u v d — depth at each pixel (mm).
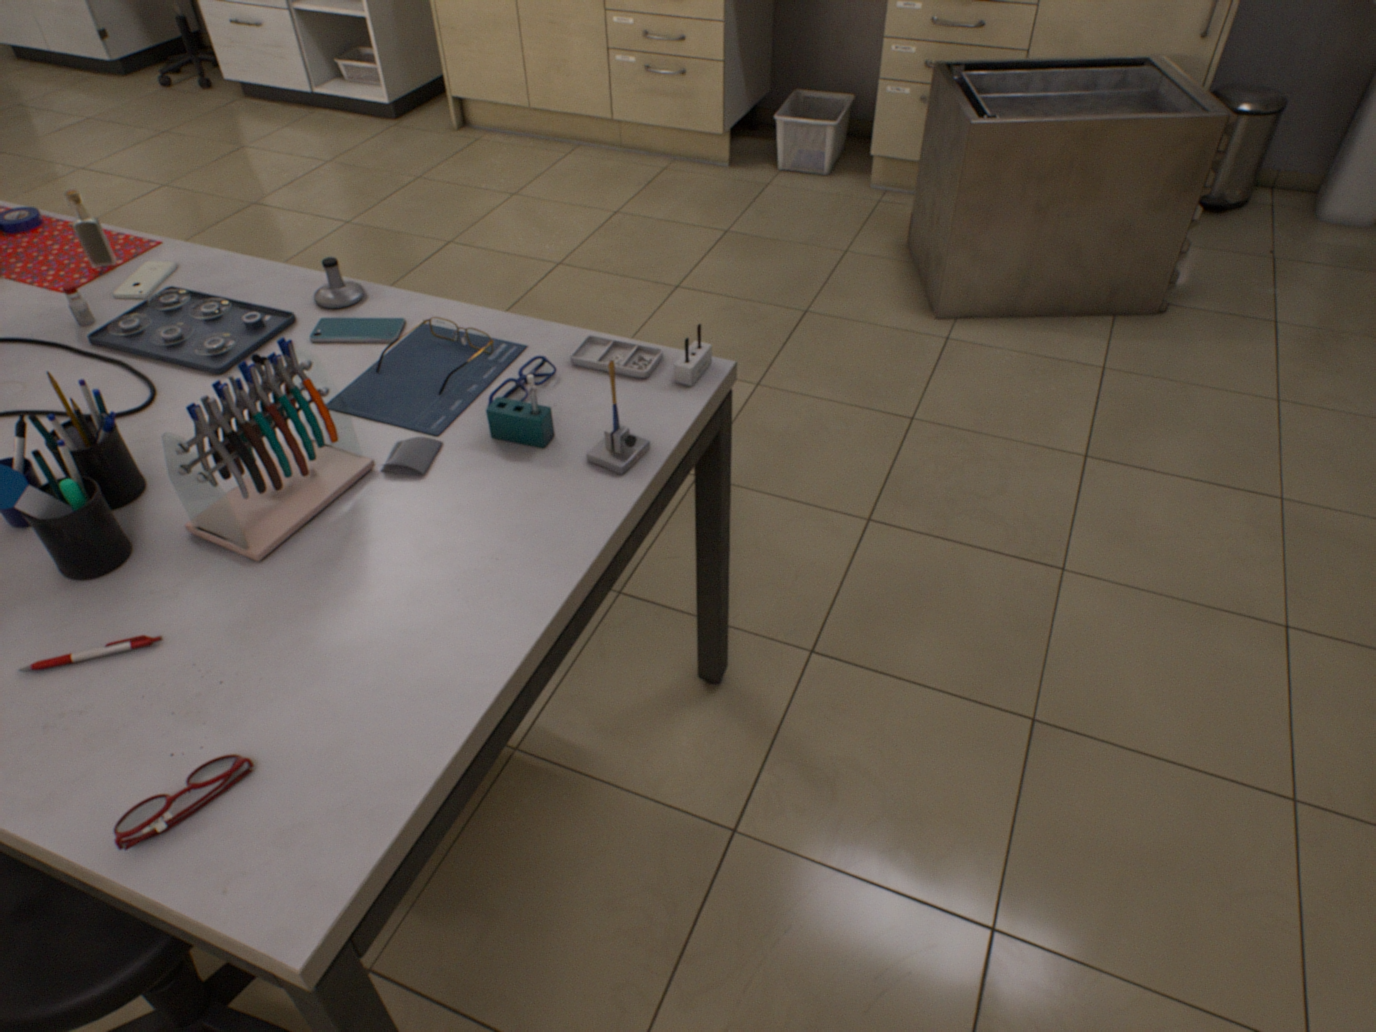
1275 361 2840
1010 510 2370
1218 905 1620
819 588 2182
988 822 1738
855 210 3674
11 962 1078
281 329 1581
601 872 1679
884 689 1965
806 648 2051
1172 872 1664
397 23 4316
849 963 1556
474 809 1776
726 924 1606
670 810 1766
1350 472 2455
